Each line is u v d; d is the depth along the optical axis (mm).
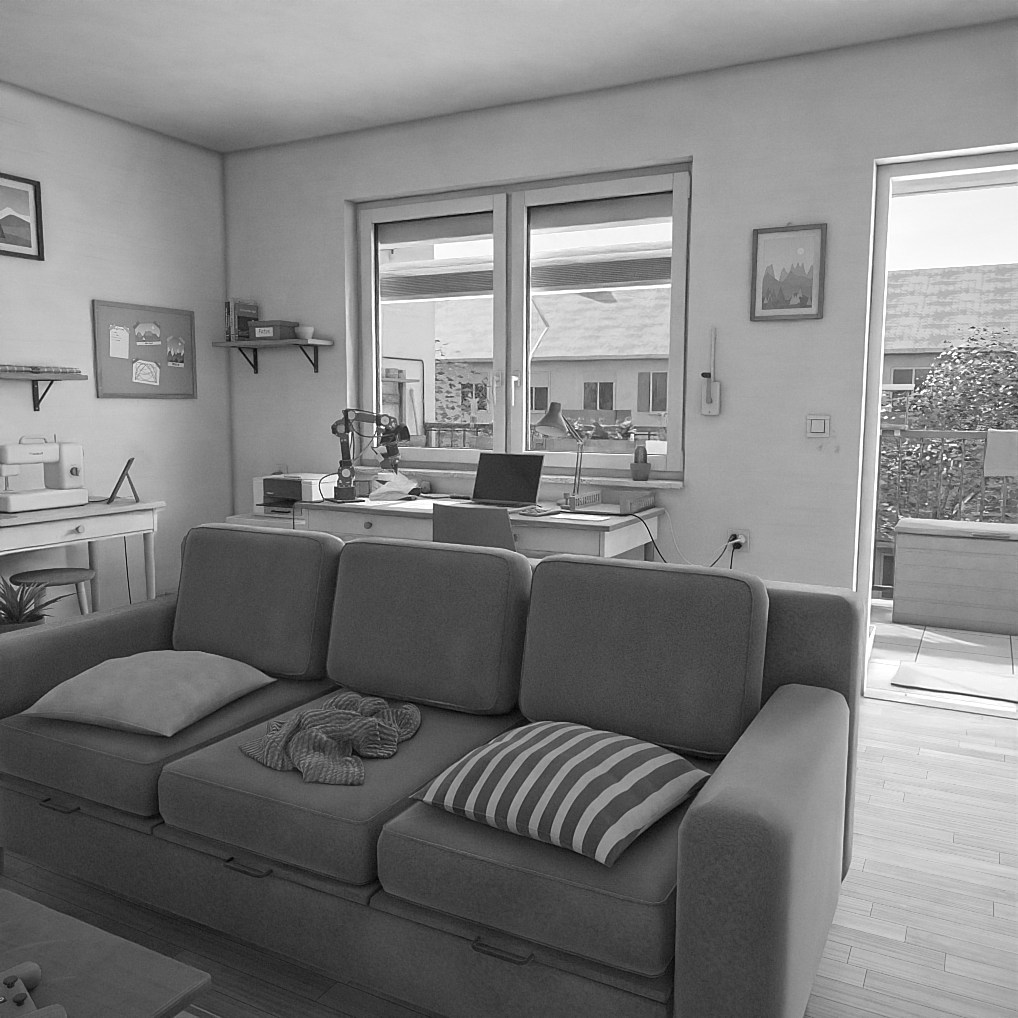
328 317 4620
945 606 4764
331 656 2281
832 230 3447
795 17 3104
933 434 5113
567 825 1450
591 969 1406
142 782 1869
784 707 1737
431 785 1631
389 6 3033
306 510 3985
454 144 4177
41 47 3398
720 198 3633
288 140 4588
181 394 4680
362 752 1878
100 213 4210
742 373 3662
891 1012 1753
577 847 1428
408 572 2196
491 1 2992
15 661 2172
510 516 3533
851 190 3402
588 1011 1415
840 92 3385
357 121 4274
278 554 2392
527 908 1446
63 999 1124
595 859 1407
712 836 1283
